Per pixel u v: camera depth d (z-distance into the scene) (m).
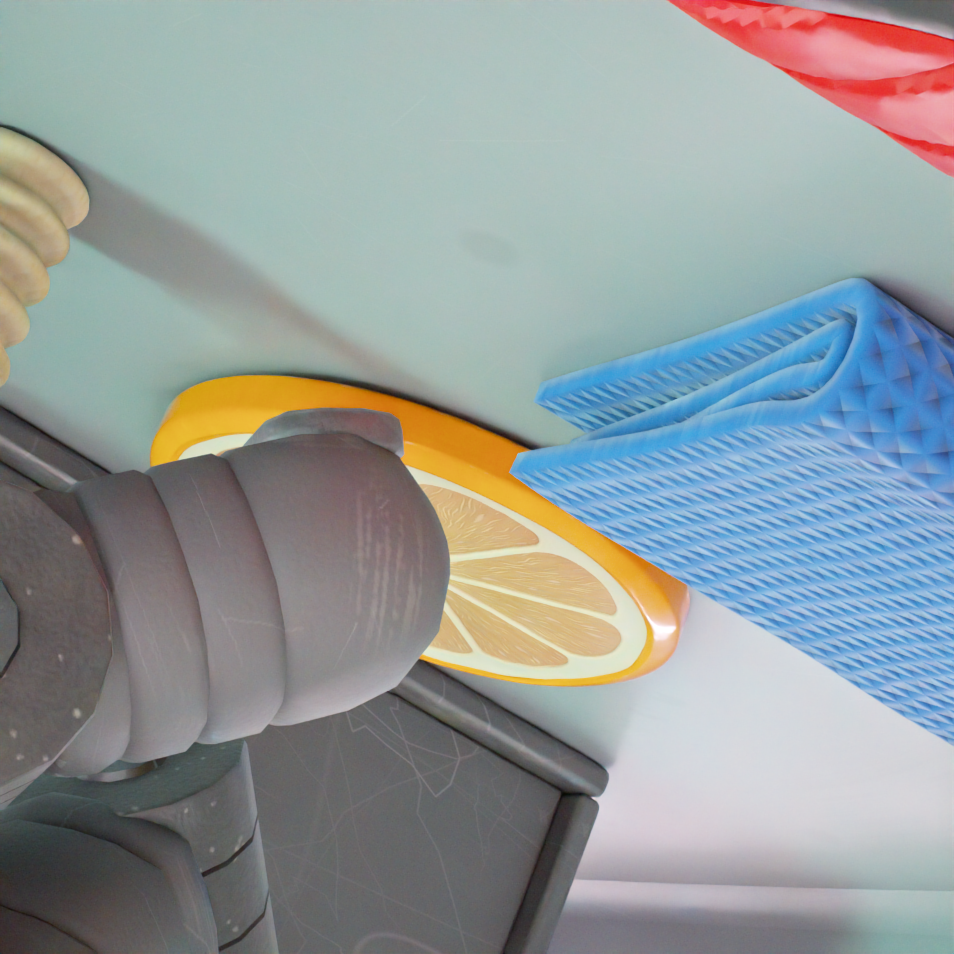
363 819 0.382
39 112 0.260
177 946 0.132
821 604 0.273
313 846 0.376
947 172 0.114
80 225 0.283
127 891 0.130
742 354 0.247
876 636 0.276
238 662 0.125
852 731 0.346
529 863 0.399
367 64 0.227
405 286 0.267
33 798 0.137
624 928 0.474
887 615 0.269
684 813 0.414
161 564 0.124
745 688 0.346
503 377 0.280
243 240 0.271
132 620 0.122
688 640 0.336
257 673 0.126
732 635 0.328
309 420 0.132
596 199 0.235
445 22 0.215
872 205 0.217
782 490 0.247
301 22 0.224
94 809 0.136
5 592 0.119
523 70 0.218
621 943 0.473
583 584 0.309
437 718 0.393
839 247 0.226
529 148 0.231
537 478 0.267
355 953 0.378
